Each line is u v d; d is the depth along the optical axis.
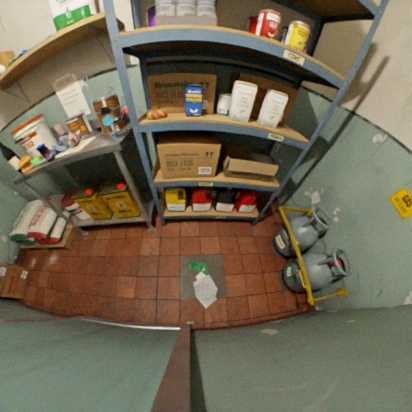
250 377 0.245
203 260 1.147
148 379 0.222
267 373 0.245
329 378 0.144
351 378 0.111
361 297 0.476
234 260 1.152
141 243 1.212
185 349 0.403
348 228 0.592
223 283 1.061
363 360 0.133
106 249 1.176
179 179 0.798
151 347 0.433
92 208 0.916
